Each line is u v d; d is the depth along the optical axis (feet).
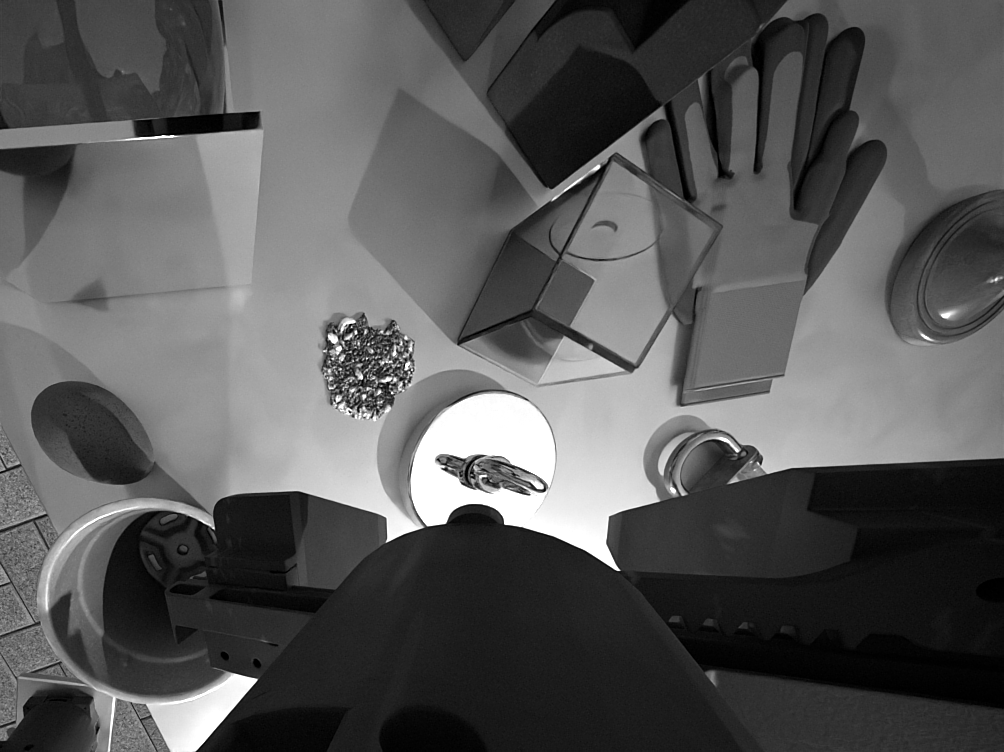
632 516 0.372
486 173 0.830
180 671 0.756
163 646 0.815
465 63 0.775
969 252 0.901
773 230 0.871
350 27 0.746
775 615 0.186
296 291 0.863
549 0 0.758
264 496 0.366
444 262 0.870
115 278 0.738
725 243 0.870
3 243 0.573
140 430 0.810
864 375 1.021
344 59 0.759
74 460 0.755
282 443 0.952
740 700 0.185
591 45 0.625
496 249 0.871
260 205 0.814
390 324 0.890
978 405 1.071
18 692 1.051
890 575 0.165
